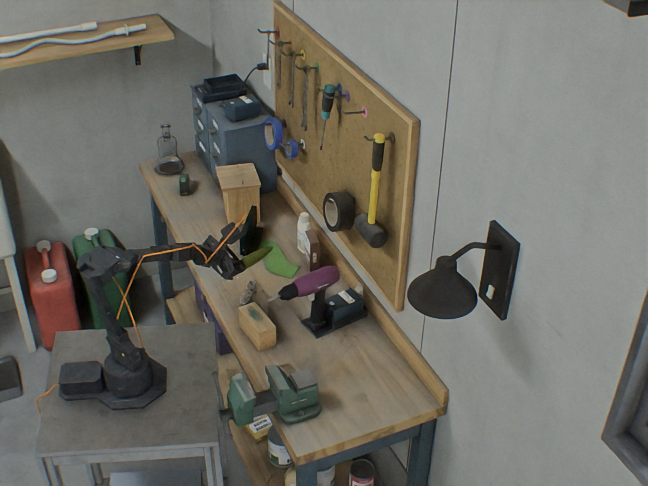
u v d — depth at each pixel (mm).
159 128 3663
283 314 2554
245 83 3242
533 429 1875
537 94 1584
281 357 2401
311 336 2476
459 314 1755
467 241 1963
